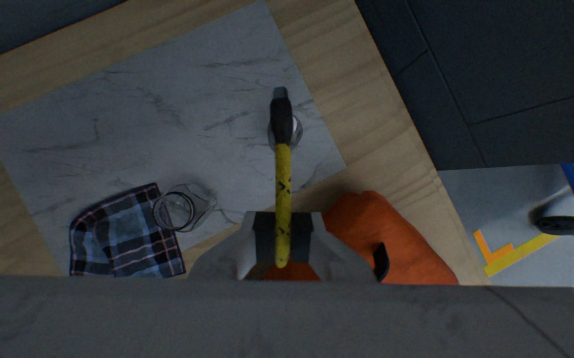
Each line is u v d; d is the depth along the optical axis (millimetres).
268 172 429
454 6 429
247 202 426
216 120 424
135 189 409
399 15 550
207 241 422
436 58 512
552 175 1027
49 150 403
